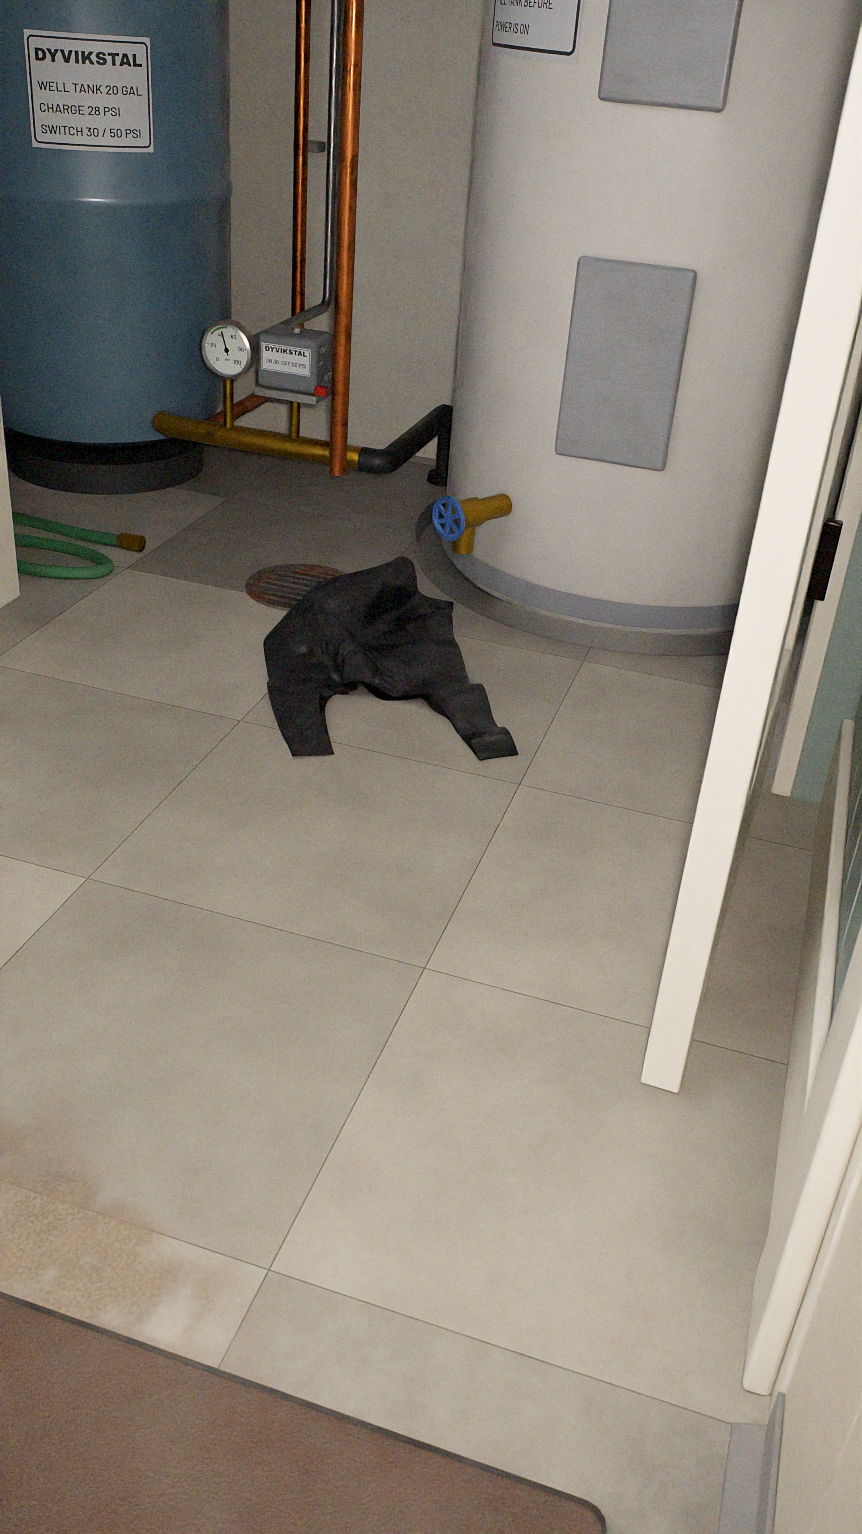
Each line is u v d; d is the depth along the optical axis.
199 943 1.048
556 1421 0.717
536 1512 0.666
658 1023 0.899
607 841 1.217
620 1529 0.669
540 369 1.495
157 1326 0.750
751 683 0.759
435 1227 0.824
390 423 2.168
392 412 2.158
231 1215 0.821
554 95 1.365
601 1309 0.780
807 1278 0.685
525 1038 0.979
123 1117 0.884
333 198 2.008
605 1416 0.722
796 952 1.092
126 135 1.646
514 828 1.225
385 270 2.051
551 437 1.520
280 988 1.008
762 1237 0.835
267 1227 0.815
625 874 1.173
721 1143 0.902
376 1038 0.968
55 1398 0.700
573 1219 0.837
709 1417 0.725
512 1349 0.753
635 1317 0.777
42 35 1.571
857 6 1.276
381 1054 0.954
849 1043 0.608
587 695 1.471
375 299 2.078
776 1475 0.656
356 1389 0.725
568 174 1.386
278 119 1.993
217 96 1.730
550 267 1.440
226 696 1.408
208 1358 0.735
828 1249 0.645
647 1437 0.713
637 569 1.558
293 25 1.923
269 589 1.652
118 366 1.785
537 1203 0.846
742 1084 0.953
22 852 1.137
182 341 1.820
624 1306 0.783
